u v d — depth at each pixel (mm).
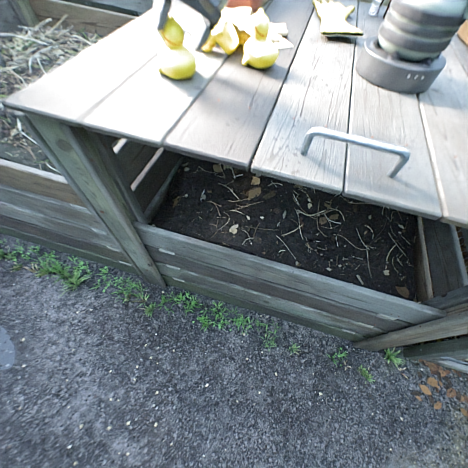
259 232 857
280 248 866
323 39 646
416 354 1055
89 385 974
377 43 515
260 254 805
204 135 386
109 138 608
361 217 915
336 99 481
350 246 919
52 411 921
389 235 891
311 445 929
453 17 422
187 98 439
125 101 419
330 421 975
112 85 443
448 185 370
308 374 1061
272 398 1001
